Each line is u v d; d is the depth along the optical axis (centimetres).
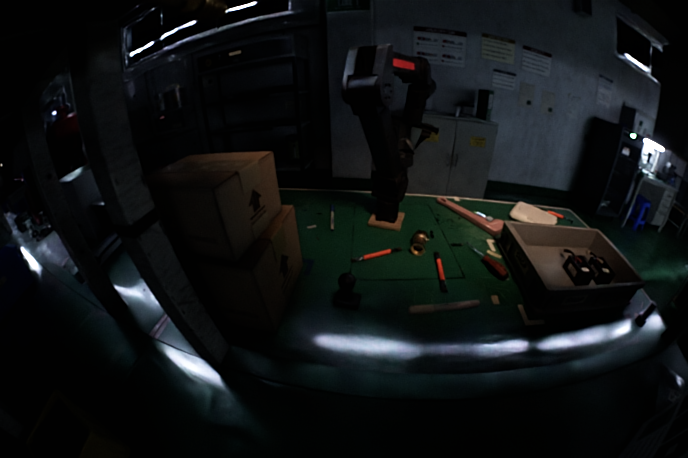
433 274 48.9
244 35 216.7
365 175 273.1
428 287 45.8
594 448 13.4
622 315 31.0
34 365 17.6
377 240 59.8
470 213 66.8
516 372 28.4
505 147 250.9
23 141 14.0
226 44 227.1
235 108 268.4
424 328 37.8
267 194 36.4
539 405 22.9
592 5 117.7
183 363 30.6
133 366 27.9
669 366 15.4
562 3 134.9
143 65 240.8
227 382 29.1
